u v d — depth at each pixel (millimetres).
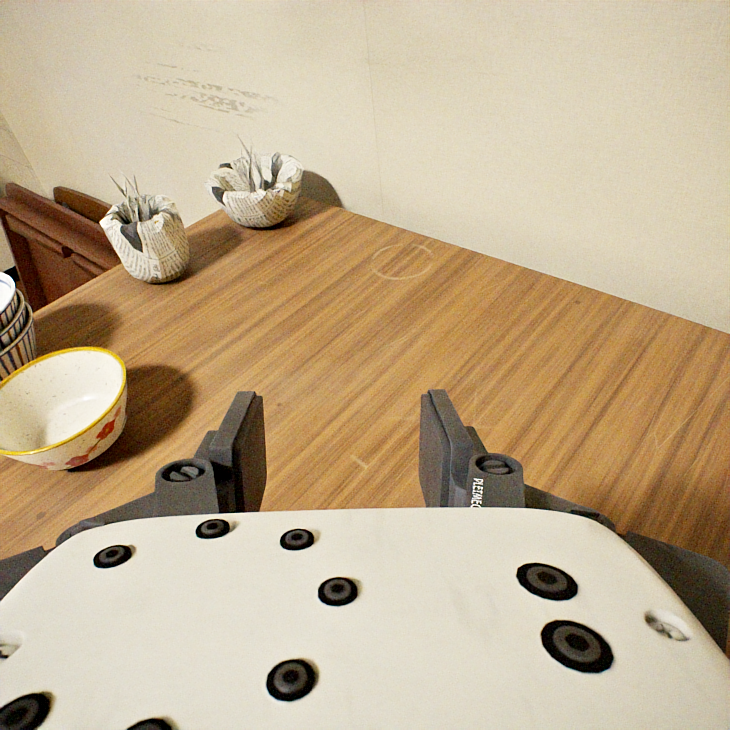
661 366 485
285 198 686
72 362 494
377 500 416
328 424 475
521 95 530
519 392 480
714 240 494
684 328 516
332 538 85
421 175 665
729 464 408
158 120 976
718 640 88
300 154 785
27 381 481
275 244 701
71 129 1232
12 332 505
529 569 78
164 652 62
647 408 453
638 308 543
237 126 841
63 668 61
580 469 418
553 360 503
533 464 425
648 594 76
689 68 431
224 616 68
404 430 462
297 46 672
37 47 1107
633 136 486
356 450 452
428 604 70
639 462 417
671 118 459
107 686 58
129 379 543
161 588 74
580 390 474
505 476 121
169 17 793
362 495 420
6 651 66
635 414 450
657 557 107
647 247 538
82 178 1358
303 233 714
